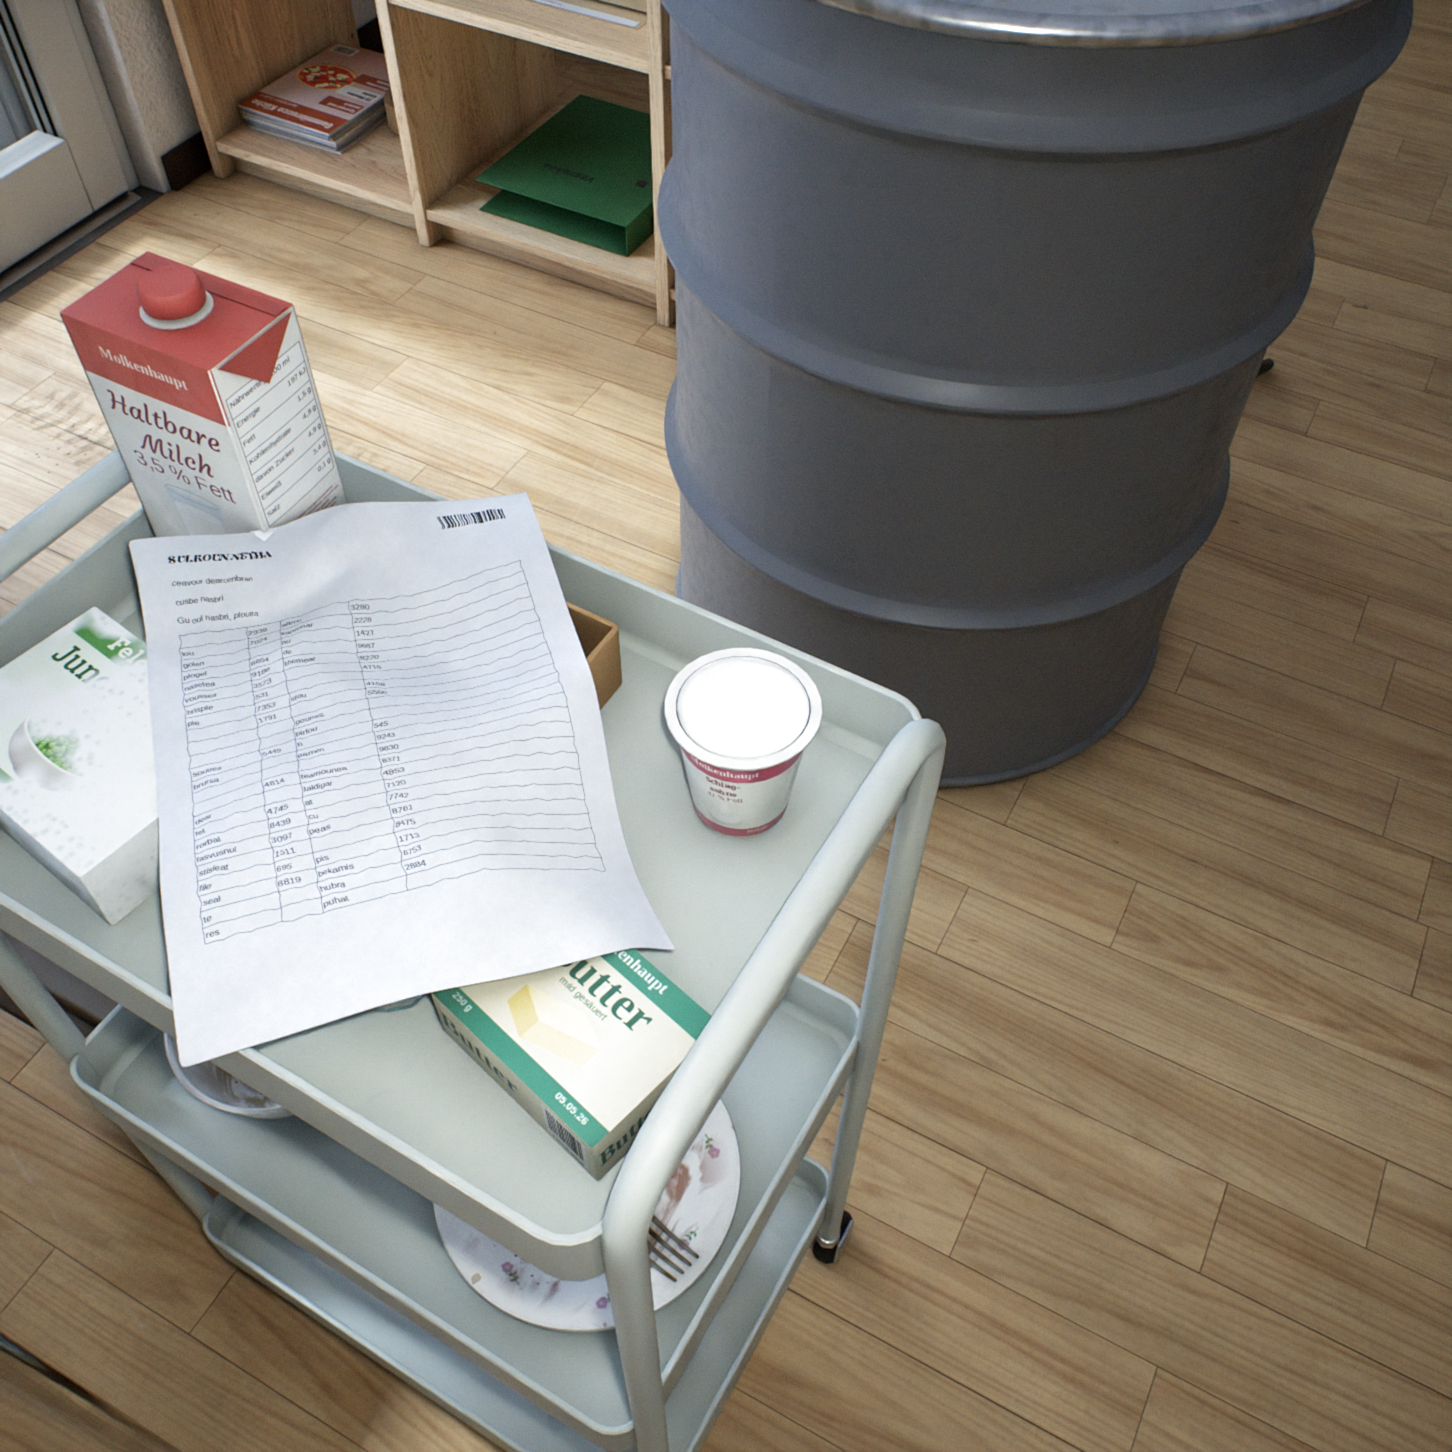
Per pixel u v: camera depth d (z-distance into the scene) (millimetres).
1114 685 1573
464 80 2197
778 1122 908
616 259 2147
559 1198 558
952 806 1578
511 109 2337
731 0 1038
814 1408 1179
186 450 656
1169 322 1131
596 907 604
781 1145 898
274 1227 851
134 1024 925
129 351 620
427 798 621
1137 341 1135
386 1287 795
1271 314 1220
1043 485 1243
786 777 633
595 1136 537
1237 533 1869
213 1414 1171
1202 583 1809
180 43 2229
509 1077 564
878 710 680
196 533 710
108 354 630
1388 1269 1257
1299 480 1939
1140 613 1480
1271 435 2001
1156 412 1212
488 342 2121
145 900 644
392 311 2169
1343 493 1923
